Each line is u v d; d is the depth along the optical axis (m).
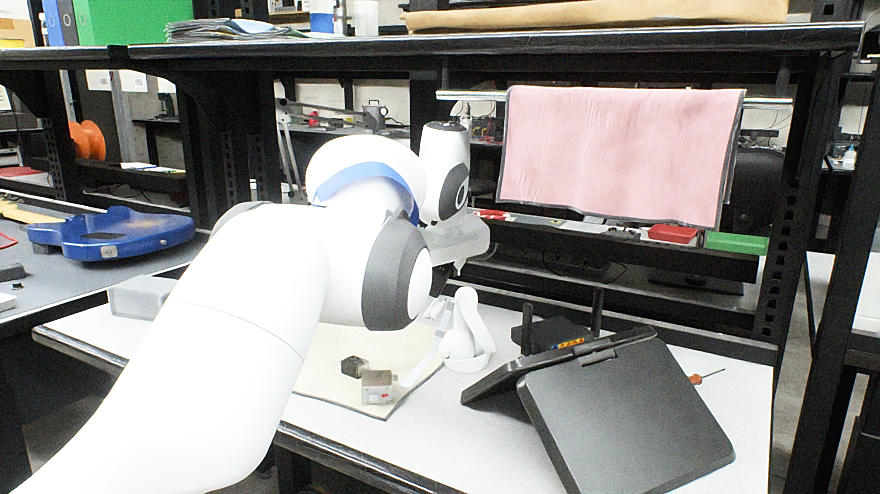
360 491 1.794
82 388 1.593
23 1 1.667
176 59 1.188
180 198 2.094
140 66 1.287
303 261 0.431
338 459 0.734
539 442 0.758
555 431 0.661
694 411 0.737
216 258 0.410
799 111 0.877
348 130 5.072
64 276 1.354
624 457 0.666
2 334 1.111
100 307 1.182
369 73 1.678
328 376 0.916
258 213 0.442
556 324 1.056
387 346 1.020
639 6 0.767
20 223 1.828
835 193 3.905
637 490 0.644
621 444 0.675
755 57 0.685
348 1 5.437
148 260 1.476
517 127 0.809
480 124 4.665
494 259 1.518
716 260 1.104
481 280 1.380
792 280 1.004
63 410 2.208
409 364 0.957
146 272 1.387
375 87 5.527
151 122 5.934
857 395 2.371
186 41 1.154
